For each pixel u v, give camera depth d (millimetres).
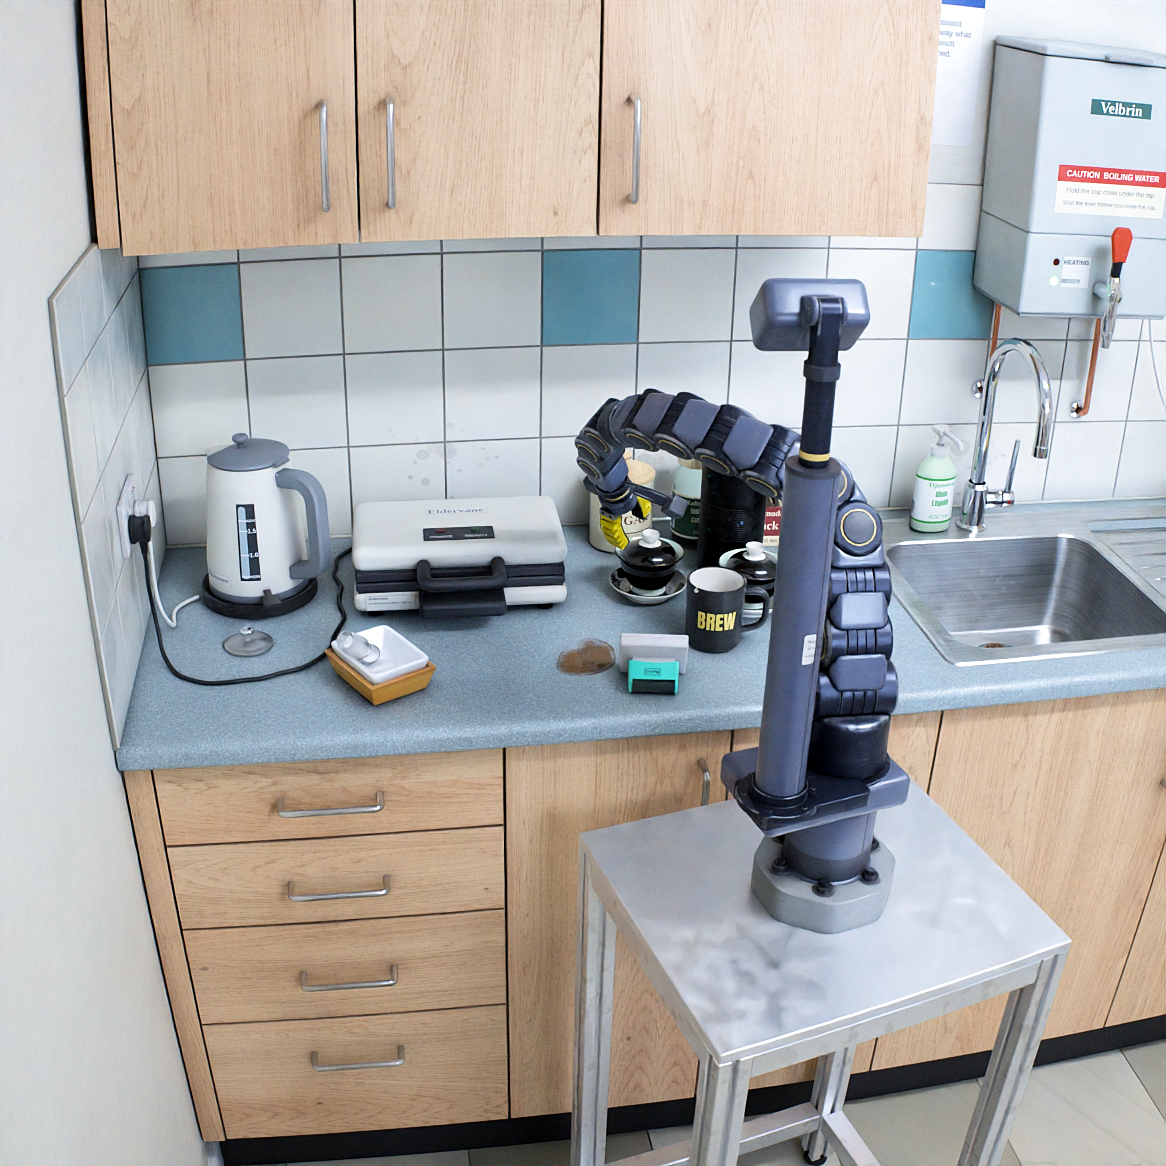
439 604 1853
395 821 1741
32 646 1237
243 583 1902
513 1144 2154
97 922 1421
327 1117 1976
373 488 2140
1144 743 1902
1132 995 2169
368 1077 1948
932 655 1853
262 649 1828
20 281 1234
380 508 1994
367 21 1524
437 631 1894
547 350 2084
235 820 1702
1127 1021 2200
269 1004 1853
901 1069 2229
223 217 1602
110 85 1516
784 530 1254
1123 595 2097
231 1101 1932
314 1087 1942
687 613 1852
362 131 1584
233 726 1664
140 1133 1508
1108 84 1841
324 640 1865
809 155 1684
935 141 2032
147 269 1924
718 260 2061
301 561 1932
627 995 1950
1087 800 1932
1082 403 2270
